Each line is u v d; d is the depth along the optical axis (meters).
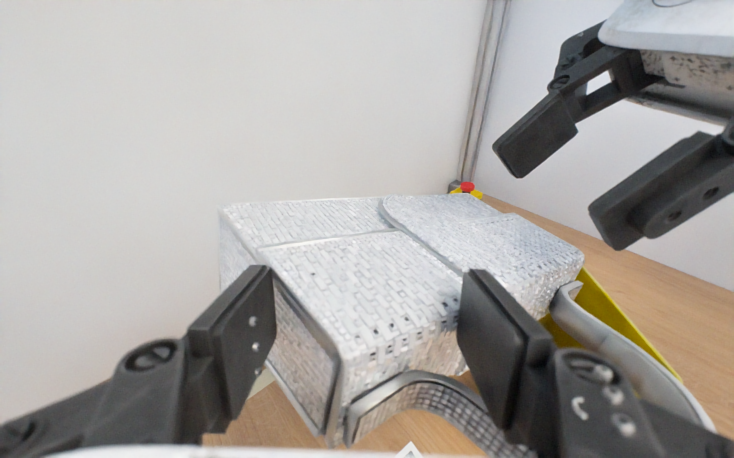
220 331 0.068
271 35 0.419
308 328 0.091
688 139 0.096
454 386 0.094
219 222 0.144
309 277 0.100
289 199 0.565
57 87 0.311
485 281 0.088
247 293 0.083
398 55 0.578
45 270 0.373
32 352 0.405
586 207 0.715
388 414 0.093
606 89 0.154
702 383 0.440
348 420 0.083
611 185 0.658
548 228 0.767
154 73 0.356
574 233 0.745
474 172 0.922
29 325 0.389
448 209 0.209
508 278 0.127
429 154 0.792
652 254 0.650
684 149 0.096
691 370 0.456
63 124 0.326
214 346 0.068
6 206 0.326
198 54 0.375
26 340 0.394
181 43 0.359
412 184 0.804
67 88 0.316
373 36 0.524
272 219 0.140
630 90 0.146
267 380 0.477
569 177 0.718
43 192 0.340
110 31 0.317
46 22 0.287
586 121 0.646
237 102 0.429
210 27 0.371
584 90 0.159
